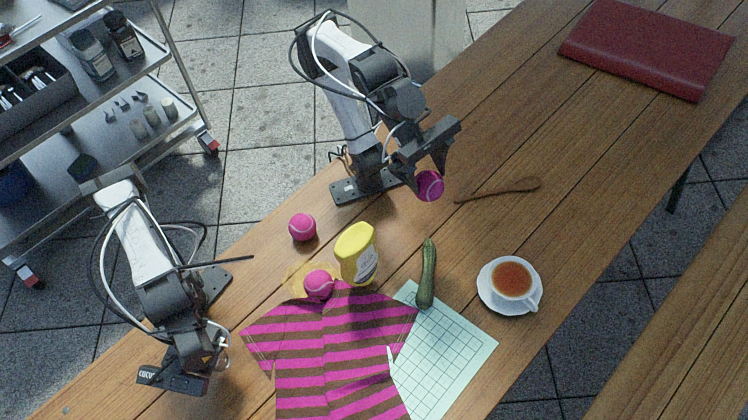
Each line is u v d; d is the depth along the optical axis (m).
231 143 2.657
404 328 1.259
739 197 1.735
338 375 1.204
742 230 1.671
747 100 2.571
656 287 2.100
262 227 1.445
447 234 1.393
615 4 1.817
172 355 1.078
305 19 3.133
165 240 0.974
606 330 2.023
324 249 1.395
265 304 1.323
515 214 1.411
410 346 1.238
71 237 2.426
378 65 1.076
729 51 1.672
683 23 1.744
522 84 1.659
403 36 2.489
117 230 0.978
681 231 2.223
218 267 1.376
